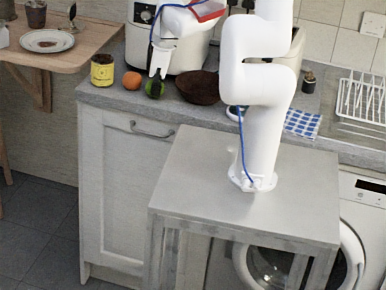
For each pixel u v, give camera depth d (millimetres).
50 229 2604
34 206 2720
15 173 2910
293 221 1362
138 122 1845
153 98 1828
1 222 2605
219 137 1629
